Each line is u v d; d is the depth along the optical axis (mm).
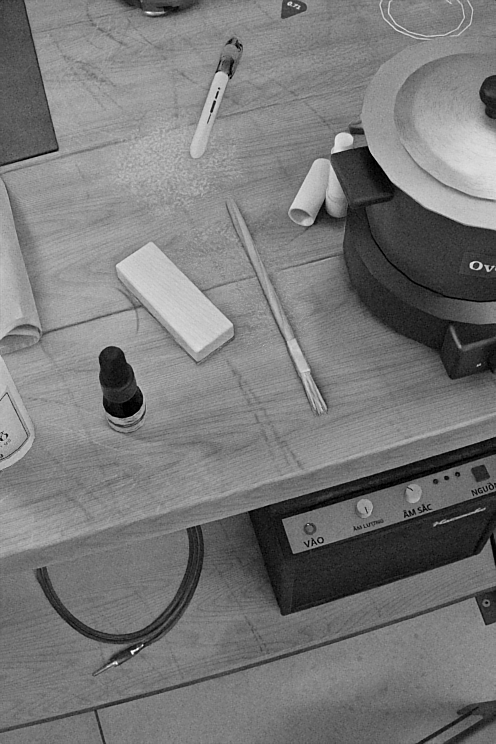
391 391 664
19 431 618
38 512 629
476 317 629
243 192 744
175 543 1305
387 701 1390
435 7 841
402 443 647
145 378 672
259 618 1255
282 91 793
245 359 678
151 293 682
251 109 785
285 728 1376
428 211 572
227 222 731
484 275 602
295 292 702
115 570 1289
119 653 1226
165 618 1258
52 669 1227
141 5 826
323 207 736
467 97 582
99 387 670
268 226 729
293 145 765
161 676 1221
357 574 1190
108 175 755
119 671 1225
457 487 1075
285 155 760
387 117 587
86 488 636
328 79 798
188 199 742
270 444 648
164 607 1265
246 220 732
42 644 1243
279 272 710
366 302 678
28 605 1268
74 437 653
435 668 1411
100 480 639
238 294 702
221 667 1226
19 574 1288
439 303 632
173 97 792
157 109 787
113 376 594
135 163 760
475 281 610
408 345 680
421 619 1447
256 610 1260
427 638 1433
